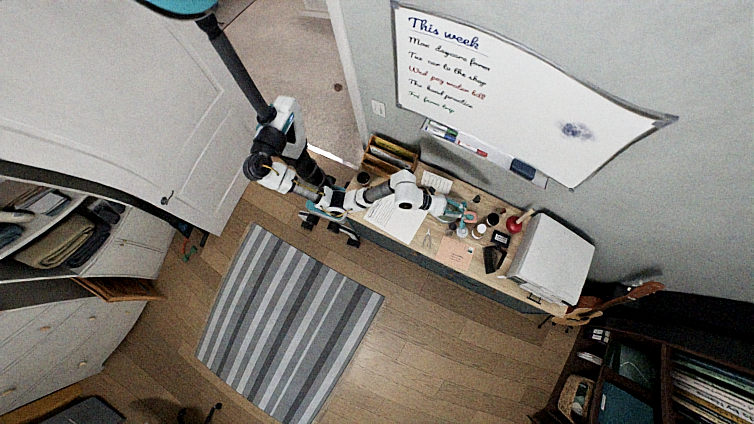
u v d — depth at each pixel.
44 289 1.706
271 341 2.181
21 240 1.435
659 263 1.157
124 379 2.098
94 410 1.972
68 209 1.492
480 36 0.712
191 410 1.983
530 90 0.799
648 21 0.456
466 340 2.113
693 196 0.742
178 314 2.267
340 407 1.990
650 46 0.482
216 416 1.960
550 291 1.248
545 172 1.144
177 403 2.006
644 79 0.531
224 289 2.327
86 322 1.836
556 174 1.105
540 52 0.643
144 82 1.138
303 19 3.328
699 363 1.182
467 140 1.234
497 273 1.486
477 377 2.004
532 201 1.451
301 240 2.428
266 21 3.422
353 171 2.578
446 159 1.555
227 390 2.036
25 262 1.558
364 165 1.652
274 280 2.335
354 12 0.853
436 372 2.050
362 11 0.835
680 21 0.447
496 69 0.805
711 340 1.380
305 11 3.268
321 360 2.123
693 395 1.170
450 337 2.131
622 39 0.489
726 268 0.988
